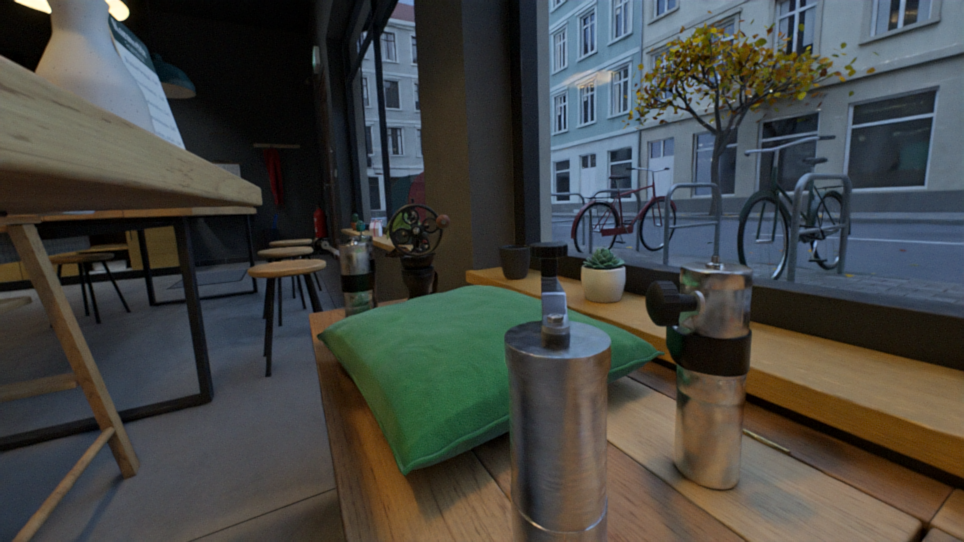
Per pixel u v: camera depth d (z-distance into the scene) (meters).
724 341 0.286
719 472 0.303
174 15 4.648
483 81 1.040
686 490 0.308
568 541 0.165
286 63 5.261
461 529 0.280
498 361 0.376
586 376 0.154
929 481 0.306
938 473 0.309
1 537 0.813
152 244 4.243
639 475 0.327
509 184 1.116
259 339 2.025
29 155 0.090
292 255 2.252
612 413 0.423
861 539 0.258
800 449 0.351
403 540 0.273
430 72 1.235
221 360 1.754
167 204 0.348
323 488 0.917
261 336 2.073
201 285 3.672
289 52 5.264
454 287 1.236
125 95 0.273
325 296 2.978
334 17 3.201
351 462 0.359
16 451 1.119
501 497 0.309
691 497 0.301
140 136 0.154
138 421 1.256
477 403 0.333
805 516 0.278
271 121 5.251
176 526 0.823
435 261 1.380
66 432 1.177
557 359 0.152
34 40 4.122
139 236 2.788
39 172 0.095
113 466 1.032
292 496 0.896
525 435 0.167
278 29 5.152
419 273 0.804
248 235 3.114
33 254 0.787
